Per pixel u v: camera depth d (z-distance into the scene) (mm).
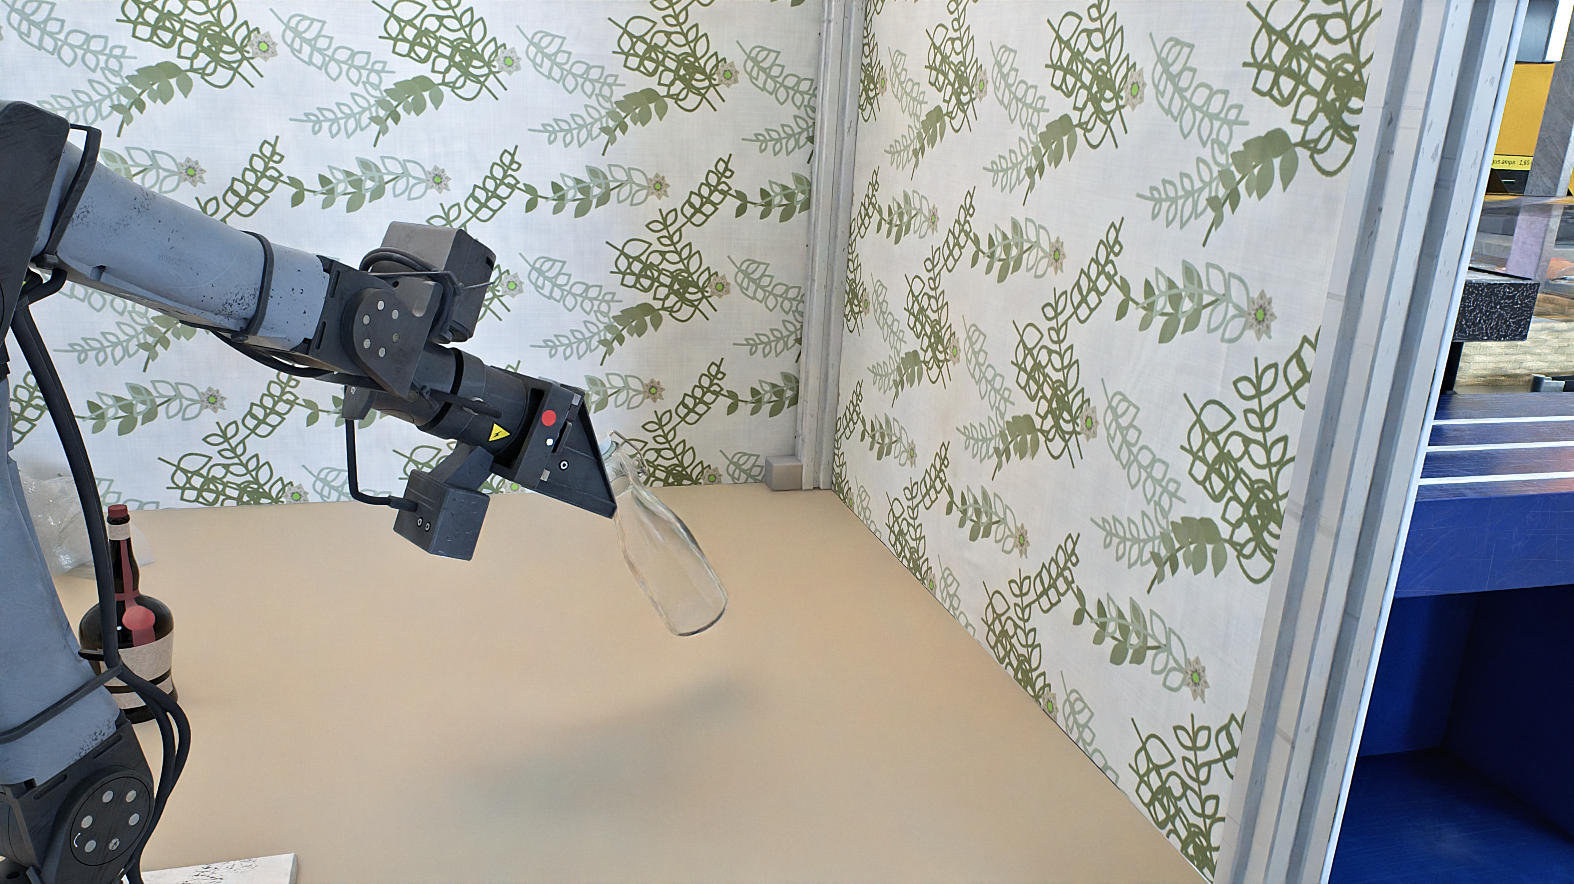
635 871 731
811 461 1438
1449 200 541
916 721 926
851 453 1384
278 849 733
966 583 1089
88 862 547
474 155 1256
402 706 905
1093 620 877
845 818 797
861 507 1356
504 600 1098
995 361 1018
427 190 1253
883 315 1270
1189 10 743
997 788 842
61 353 1198
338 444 1306
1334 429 593
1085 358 876
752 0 1292
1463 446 1192
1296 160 656
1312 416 596
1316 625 598
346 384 710
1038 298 942
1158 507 793
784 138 1348
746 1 1290
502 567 1171
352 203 1236
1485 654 1499
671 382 1397
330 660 969
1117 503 841
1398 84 543
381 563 1164
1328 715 625
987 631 1050
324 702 905
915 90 1167
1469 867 1317
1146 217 795
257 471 1289
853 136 1331
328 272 643
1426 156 529
